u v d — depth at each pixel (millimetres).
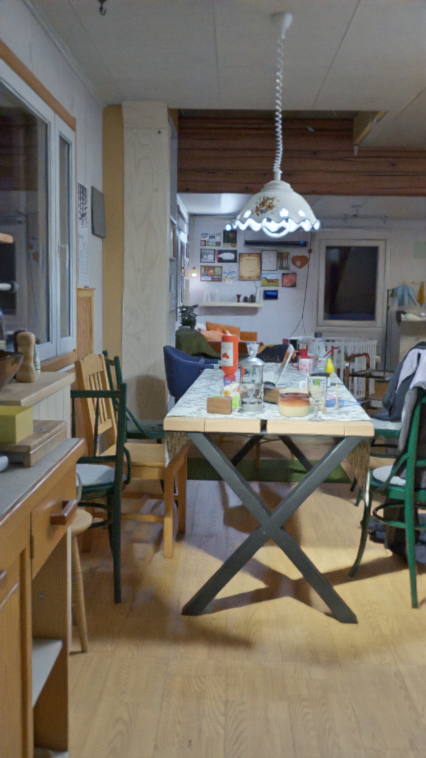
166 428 2834
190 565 3389
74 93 4113
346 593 3103
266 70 4145
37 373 2285
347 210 9545
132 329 5142
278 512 2824
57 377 2209
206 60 3982
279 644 2646
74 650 2578
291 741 2078
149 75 4280
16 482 1325
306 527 3961
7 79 2827
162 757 1997
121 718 2175
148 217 5052
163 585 3155
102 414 3683
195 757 1999
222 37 3615
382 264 10511
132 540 3712
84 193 4423
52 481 1412
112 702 2258
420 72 4135
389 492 3029
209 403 2977
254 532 2876
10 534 1212
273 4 3187
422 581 3246
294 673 2447
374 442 6072
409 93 4574
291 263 10563
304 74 4210
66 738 1792
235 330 10130
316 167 6272
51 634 1763
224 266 10590
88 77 4342
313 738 2093
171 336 6020
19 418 1452
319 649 2614
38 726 1790
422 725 2165
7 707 1218
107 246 5085
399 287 10493
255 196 3346
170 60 3993
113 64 4081
